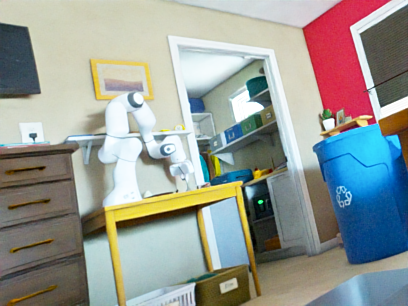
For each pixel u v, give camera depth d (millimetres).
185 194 2333
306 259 3613
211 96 5708
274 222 4630
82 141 2430
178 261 2754
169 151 2648
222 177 4761
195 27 3460
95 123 2623
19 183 1922
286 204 4057
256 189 4583
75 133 2519
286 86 4065
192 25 3443
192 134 3118
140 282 2536
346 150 2619
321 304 1132
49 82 2505
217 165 5342
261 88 4575
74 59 2648
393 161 2697
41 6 2618
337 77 4248
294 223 3991
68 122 2509
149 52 3067
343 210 2653
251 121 4692
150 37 3112
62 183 2028
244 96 5364
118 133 2318
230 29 3749
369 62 3998
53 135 2432
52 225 1950
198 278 2399
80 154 2504
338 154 2637
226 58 4794
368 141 2627
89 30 2777
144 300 2376
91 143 2469
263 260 4413
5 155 1919
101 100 2695
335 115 4282
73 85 2595
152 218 2659
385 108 3893
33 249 1887
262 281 3087
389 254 2533
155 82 3030
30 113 2391
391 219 2576
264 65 4059
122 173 2251
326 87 4350
